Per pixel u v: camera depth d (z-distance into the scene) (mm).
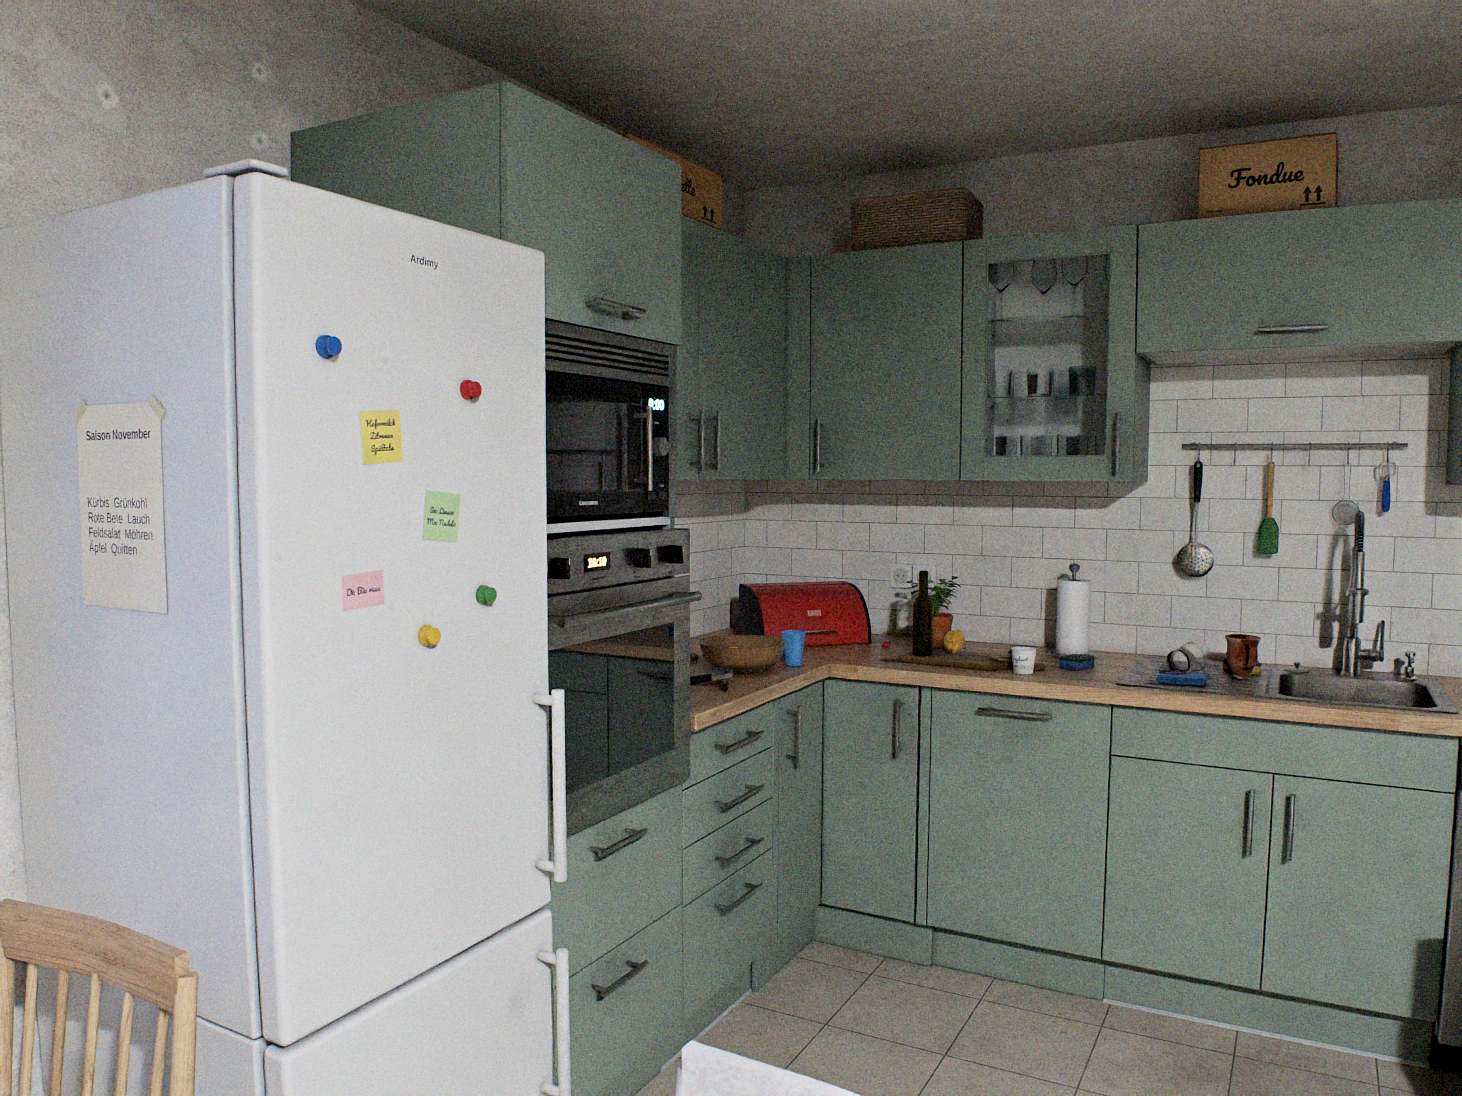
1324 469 3033
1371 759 2522
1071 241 3017
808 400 3441
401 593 1583
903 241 3294
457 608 1689
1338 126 2961
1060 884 2906
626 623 2233
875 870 3169
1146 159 3217
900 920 3191
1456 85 2685
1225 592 3184
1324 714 2532
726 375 3114
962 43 2510
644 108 2983
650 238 2298
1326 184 2722
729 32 2458
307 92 2187
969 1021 2835
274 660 1388
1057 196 3352
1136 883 2808
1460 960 2439
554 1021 2099
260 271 1347
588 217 2101
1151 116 3004
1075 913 2890
